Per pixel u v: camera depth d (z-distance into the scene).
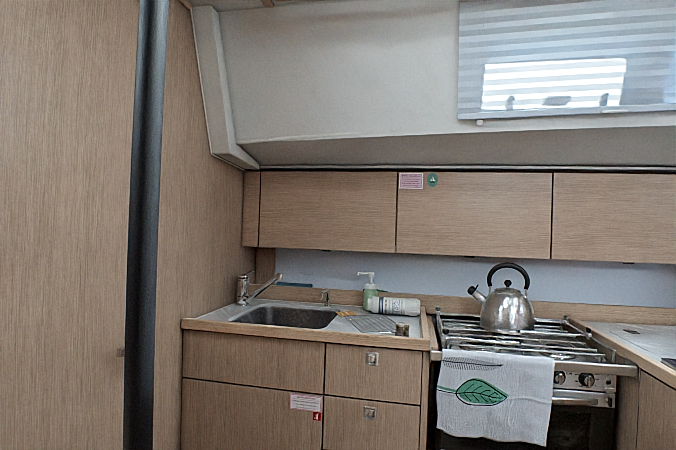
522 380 1.075
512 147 1.414
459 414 1.109
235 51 1.360
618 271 1.605
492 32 1.156
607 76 1.129
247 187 1.744
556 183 1.496
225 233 1.595
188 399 1.299
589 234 1.470
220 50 1.346
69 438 0.866
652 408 0.958
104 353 0.969
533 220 1.511
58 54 0.813
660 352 1.120
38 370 0.789
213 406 1.281
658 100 1.123
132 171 0.525
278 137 1.446
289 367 1.232
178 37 1.231
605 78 1.130
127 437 0.519
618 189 1.453
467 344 1.210
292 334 1.217
